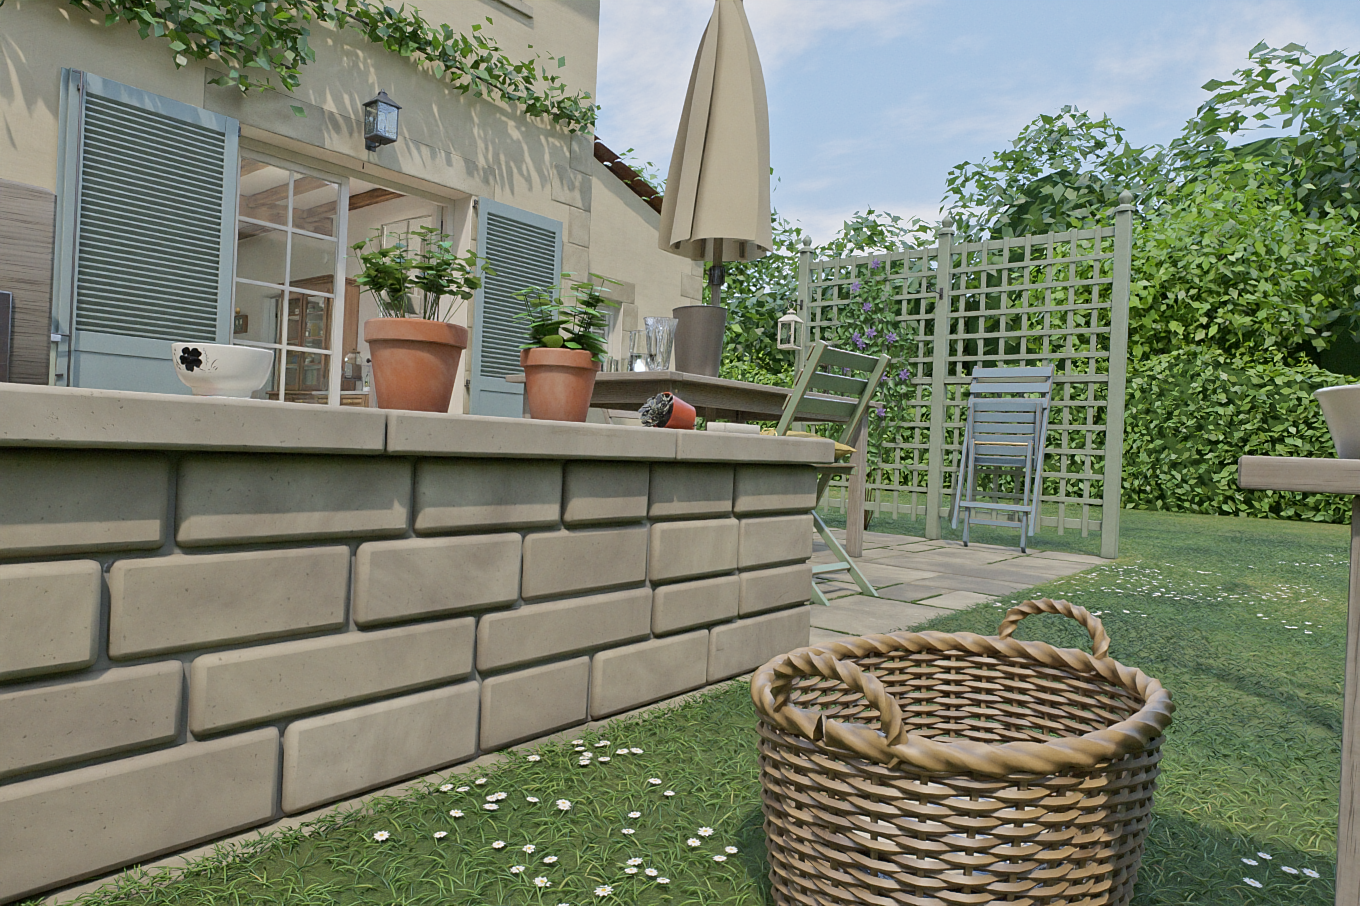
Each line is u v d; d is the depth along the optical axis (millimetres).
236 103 4877
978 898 747
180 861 950
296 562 1058
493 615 1298
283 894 895
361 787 1132
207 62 4754
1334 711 1771
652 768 1291
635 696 1550
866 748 758
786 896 872
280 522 1036
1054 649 1143
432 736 1215
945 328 5022
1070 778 756
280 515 1036
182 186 4624
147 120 4498
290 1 4938
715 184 3522
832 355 2805
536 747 1348
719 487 1732
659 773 1261
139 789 925
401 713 1175
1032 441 4532
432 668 1212
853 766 776
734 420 4473
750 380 13211
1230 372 9229
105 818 901
